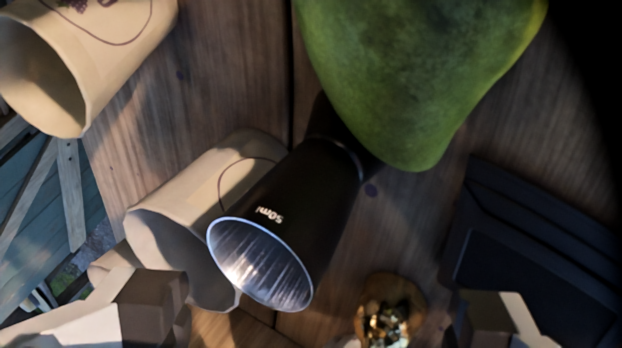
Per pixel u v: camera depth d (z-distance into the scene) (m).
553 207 0.111
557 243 0.116
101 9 0.170
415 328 0.206
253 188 0.156
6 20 0.193
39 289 2.967
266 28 0.173
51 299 2.990
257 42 0.182
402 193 0.179
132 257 0.292
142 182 0.345
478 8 0.065
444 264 0.176
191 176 0.210
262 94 0.204
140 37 0.183
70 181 2.052
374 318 0.214
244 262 0.177
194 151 0.275
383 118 0.118
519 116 0.107
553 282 0.126
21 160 1.716
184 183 0.208
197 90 0.234
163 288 0.091
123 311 0.090
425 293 0.206
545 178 0.111
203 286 0.243
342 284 0.258
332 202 0.146
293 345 0.345
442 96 0.096
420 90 0.098
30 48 0.214
